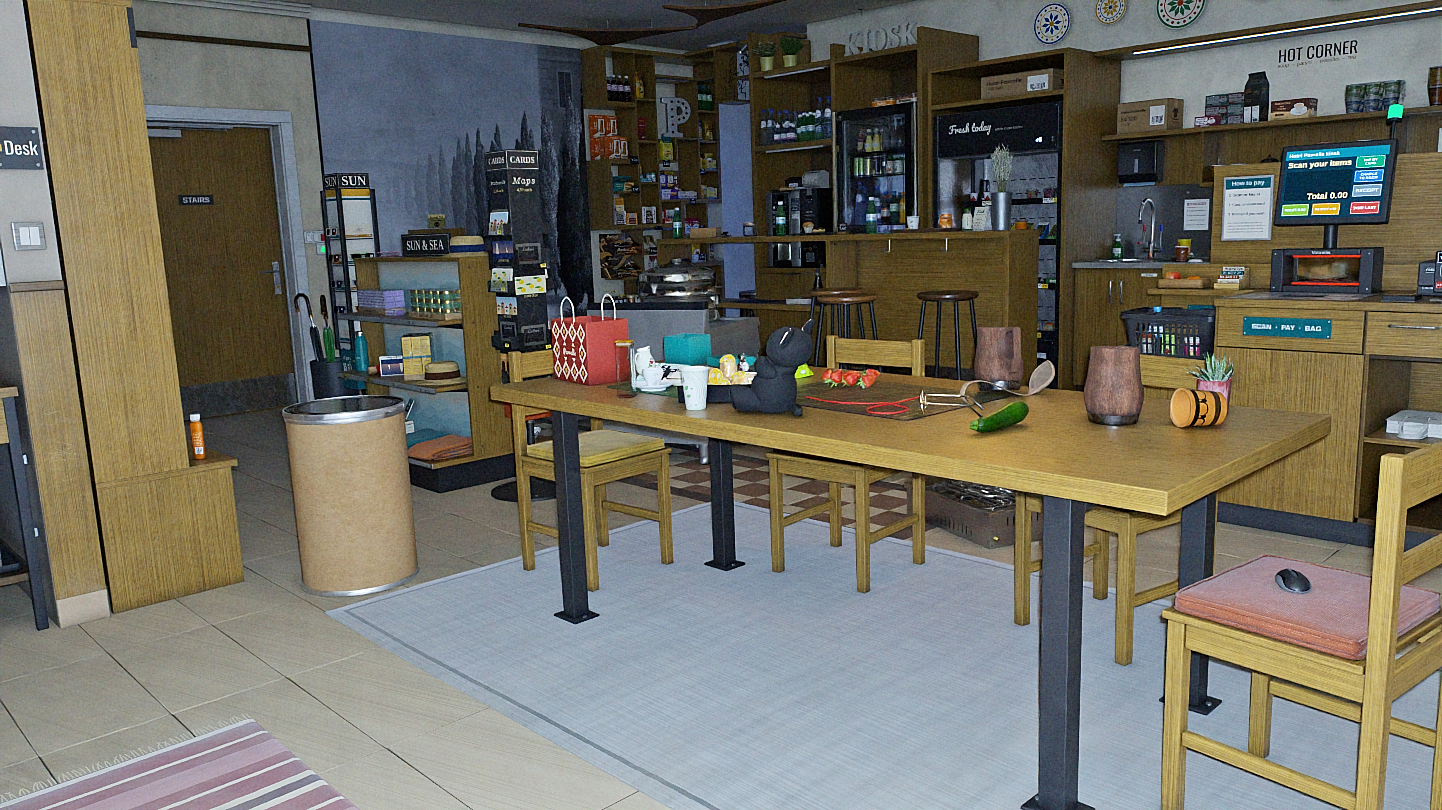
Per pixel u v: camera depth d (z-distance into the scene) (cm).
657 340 544.6
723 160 1019.1
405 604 358.8
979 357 286.6
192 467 374.4
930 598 346.3
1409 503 179.0
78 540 350.1
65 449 344.9
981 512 394.7
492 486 524.2
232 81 729.0
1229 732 250.7
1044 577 211.9
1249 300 392.5
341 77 781.6
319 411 367.4
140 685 302.1
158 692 296.8
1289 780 196.8
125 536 361.4
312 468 363.7
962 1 789.2
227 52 724.9
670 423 277.1
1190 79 678.0
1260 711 236.5
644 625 332.0
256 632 339.7
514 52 881.3
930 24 811.8
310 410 370.2
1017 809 221.6
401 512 379.5
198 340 744.8
